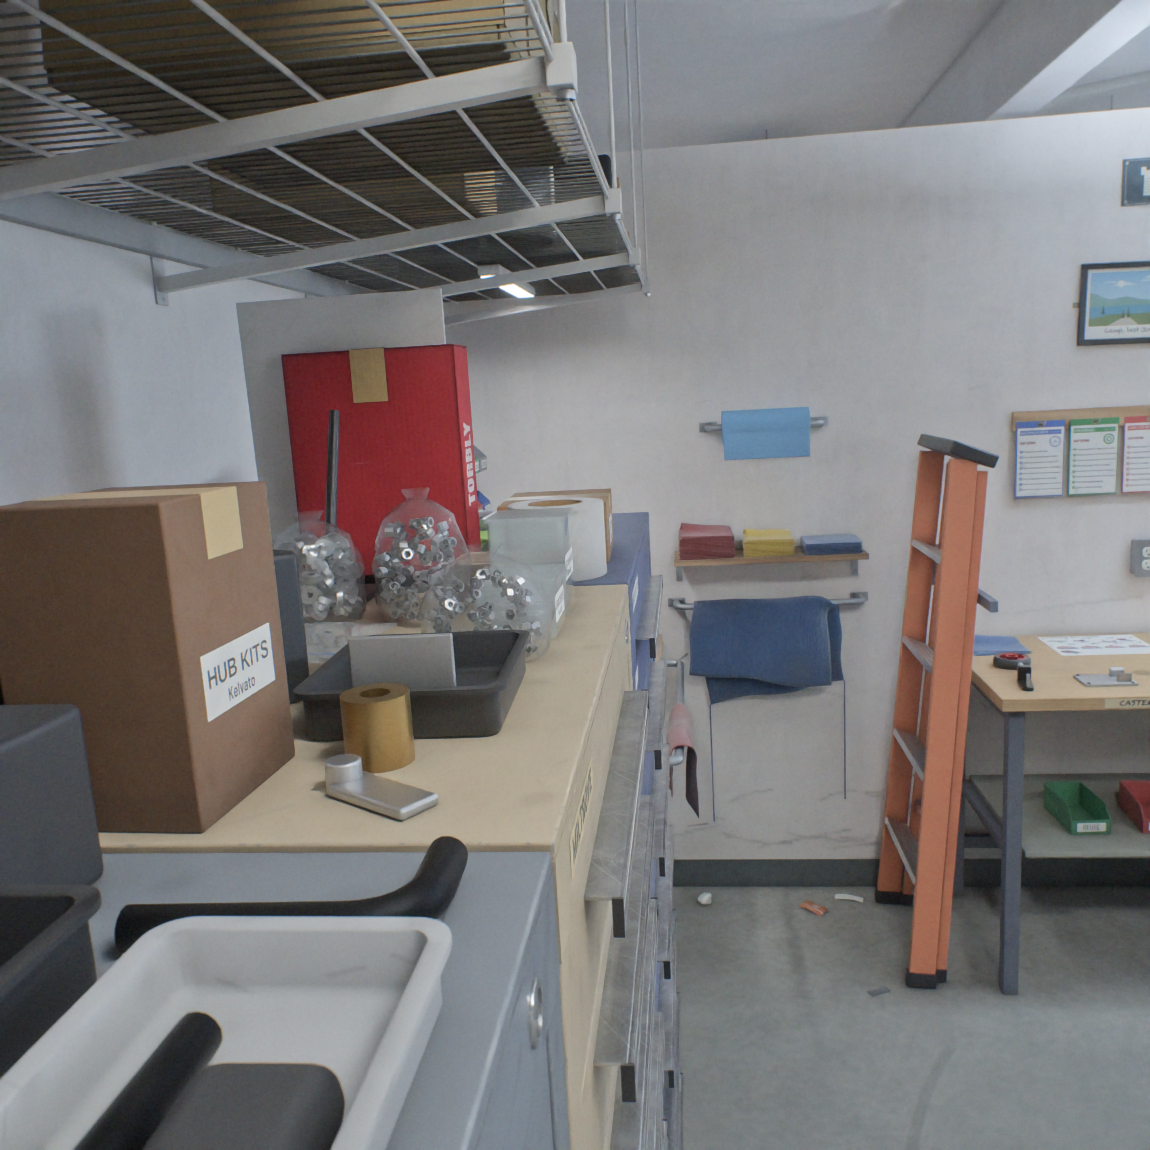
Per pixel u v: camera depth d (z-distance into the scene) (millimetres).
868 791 3317
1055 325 2995
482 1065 379
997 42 3007
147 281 1555
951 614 2651
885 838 3208
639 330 3125
